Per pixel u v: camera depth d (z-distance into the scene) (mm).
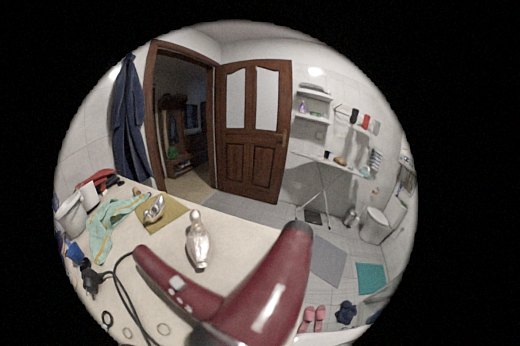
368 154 896
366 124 582
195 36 399
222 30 394
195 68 1516
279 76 843
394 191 759
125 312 81
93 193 265
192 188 2250
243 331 54
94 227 198
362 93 479
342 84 590
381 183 917
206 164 3444
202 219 271
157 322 89
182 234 232
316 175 1463
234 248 211
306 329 477
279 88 944
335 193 1436
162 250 196
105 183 391
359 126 795
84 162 334
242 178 1838
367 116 521
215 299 93
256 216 1633
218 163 1863
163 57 759
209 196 2020
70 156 204
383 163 780
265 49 692
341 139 1040
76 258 87
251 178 1773
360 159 1006
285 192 1819
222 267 179
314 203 1681
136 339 50
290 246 128
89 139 313
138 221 252
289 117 1109
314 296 726
